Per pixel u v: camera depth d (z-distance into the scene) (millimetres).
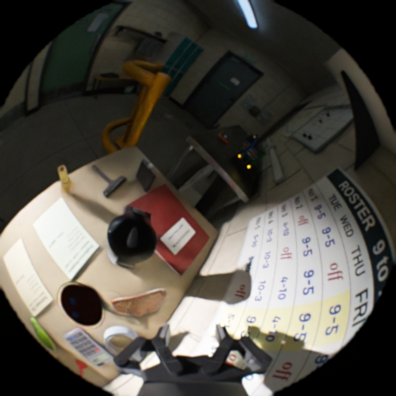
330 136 299
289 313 108
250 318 153
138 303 276
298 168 437
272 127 2239
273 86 1781
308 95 1441
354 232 93
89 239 296
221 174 620
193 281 426
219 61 1915
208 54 1873
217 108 2838
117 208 401
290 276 167
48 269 165
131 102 2005
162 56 1600
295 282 148
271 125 2332
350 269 65
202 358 53
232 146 868
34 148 616
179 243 450
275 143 1068
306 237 200
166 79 439
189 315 275
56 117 900
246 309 178
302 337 52
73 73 763
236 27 854
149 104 539
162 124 2163
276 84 1715
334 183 200
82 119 1192
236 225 544
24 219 154
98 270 273
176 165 745
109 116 1514
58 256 207
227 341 77
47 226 216
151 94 494
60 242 230
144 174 460
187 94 2786
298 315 92
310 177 334
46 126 767
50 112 825
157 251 392
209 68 2131
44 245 188
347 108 200
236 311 189
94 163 412
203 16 760
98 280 257
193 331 209
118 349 143
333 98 401
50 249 197
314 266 137
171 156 1854
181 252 437
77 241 269
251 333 121
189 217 533
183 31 1193
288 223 280
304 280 135
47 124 781
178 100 2981
